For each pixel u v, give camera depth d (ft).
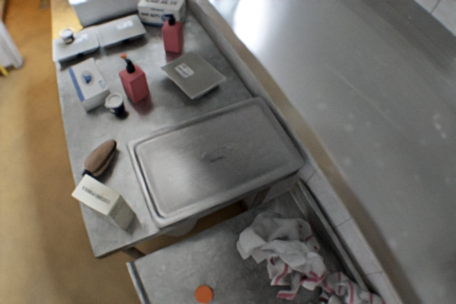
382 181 0.824
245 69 3.725
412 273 0.678
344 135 0.902
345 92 1.005
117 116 3.377
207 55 4.042
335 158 0.853
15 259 5.260
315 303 2.860
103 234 2.644
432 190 0.820
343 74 1.055
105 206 2.199
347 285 2.638
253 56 1.082
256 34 1.133
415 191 0.814
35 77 8.021
